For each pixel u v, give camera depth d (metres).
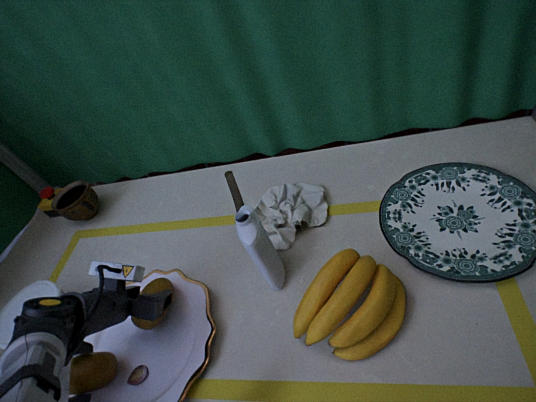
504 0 0.594
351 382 0.497
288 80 0.740
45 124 0.919
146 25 0.686
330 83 0.747
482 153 0.705
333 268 0.530
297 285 0.628
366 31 0.647
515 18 0.606
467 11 0.604
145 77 0.785
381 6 0.621
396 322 0.504
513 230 0.562
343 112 0.792
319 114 0.809
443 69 0.687
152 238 0.829
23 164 1.013
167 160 0.964
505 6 0.600
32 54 0.753
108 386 0.596
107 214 0.950
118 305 0.520
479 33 0.644
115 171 1.037
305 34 0.673
